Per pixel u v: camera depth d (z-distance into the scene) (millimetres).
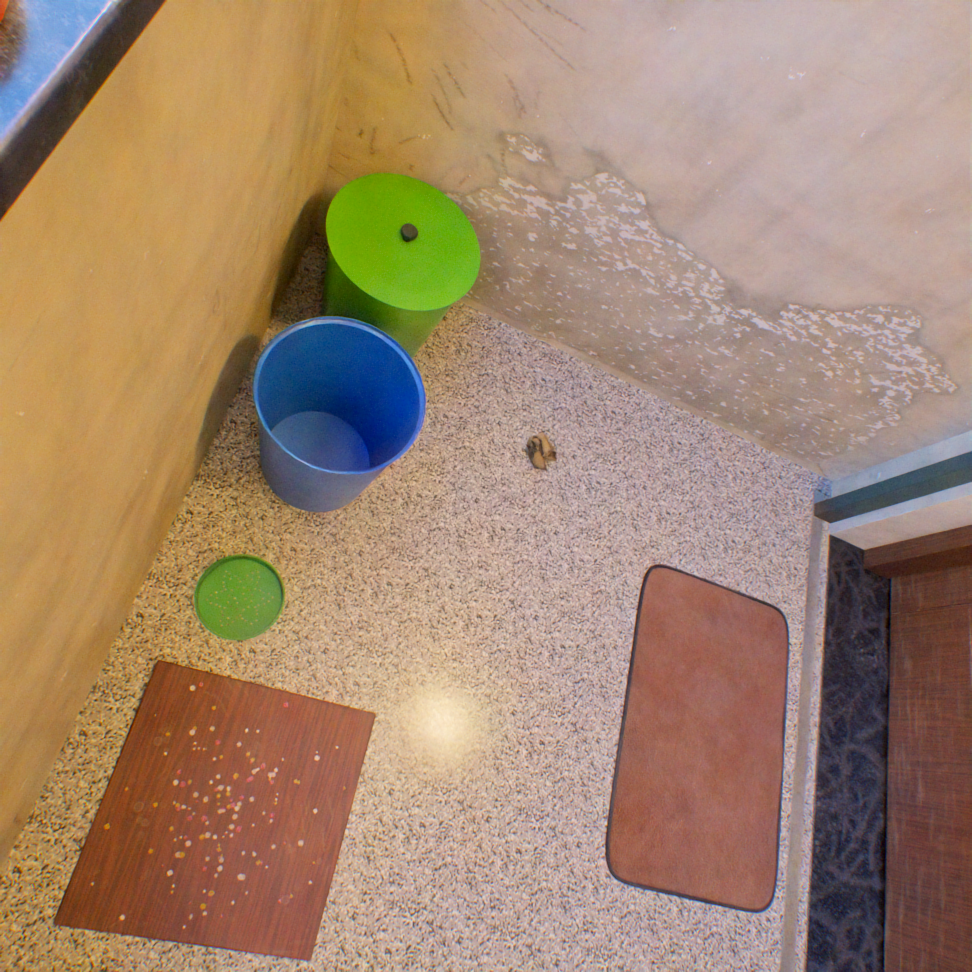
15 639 587
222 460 1157
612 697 1289
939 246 1008
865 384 1327
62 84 297
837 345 1250
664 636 1364
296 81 758
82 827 941
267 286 1087
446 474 1302
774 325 1247
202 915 950
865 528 1548
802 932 1288
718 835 1278
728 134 939
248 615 1098
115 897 922
